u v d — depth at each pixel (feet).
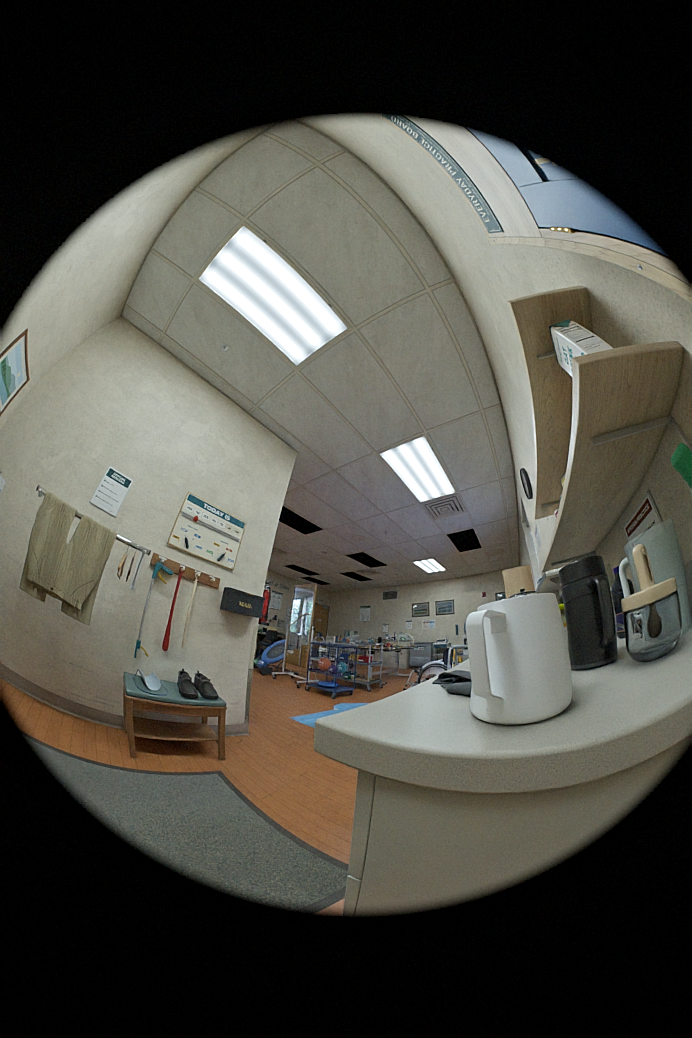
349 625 27.863
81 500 2.525
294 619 13.128
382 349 5.005
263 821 1.091
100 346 2.513
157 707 2.093
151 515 3.928
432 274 3.156
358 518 12.821
